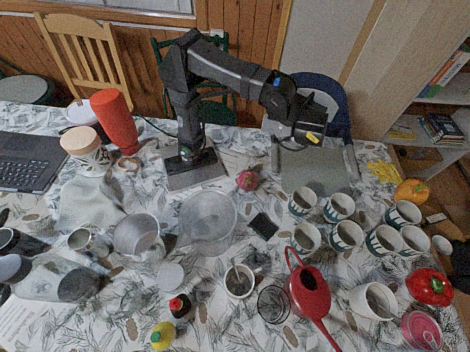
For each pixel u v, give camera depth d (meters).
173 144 0.908
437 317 0.623
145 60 1.500
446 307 0.639
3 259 0.390
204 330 0.567
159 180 0.809
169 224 0.719
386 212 0.747
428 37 0.938
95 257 0.612
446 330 0.607
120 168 0.825
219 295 0.616
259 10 1.245
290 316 0.599
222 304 0.604
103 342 0.539
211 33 1.301
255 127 1.973
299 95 0.591
